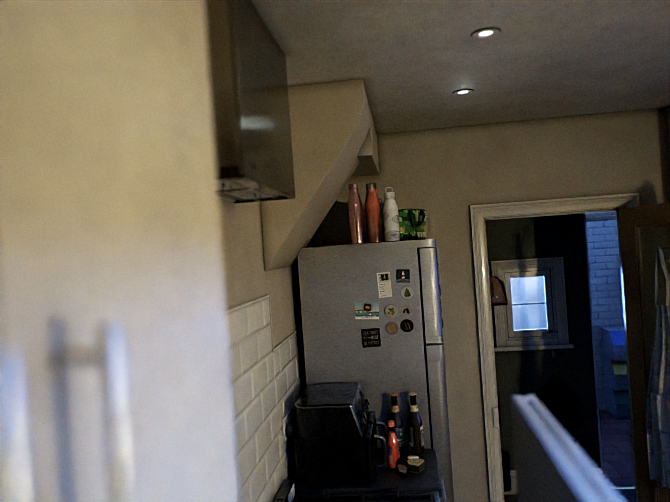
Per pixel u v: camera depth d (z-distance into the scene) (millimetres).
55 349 353
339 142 2149
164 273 520
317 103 2158
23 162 335
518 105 2754
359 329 2615
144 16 515
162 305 511
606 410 5784
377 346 2601
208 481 592
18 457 251
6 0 330
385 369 2602
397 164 3220
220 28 1250
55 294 357
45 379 341
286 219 2177
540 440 853
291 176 1784
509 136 3143
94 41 425
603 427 5307
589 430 4006
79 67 402
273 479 2078
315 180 2162
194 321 584
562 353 4023
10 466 249
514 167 3141
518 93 2523
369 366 2611
